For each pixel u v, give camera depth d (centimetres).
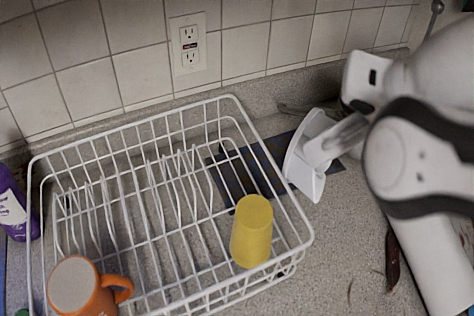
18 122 54.3
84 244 53.5
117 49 54.1
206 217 58.1
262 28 63.1
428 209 22.4
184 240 54.8
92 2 46.9
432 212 22.2
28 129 56.2
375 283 52.6
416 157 22.7
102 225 58.6
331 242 57.6
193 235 58.1
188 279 51.1
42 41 47.2
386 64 37.4
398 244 55.3
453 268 43.3
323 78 76.4
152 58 58.1
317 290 52.1
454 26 26.9
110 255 52.8
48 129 58.4
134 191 63.7
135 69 58.2
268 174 66.7
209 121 65.3
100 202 61.8
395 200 24.8
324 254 56.1
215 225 59.5
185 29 56.1
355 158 69.8
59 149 53.5
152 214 60.6
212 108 69.2
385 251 56.3
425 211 22.8
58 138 58.5
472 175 18.8
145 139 67.5
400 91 33.8
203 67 63.3
